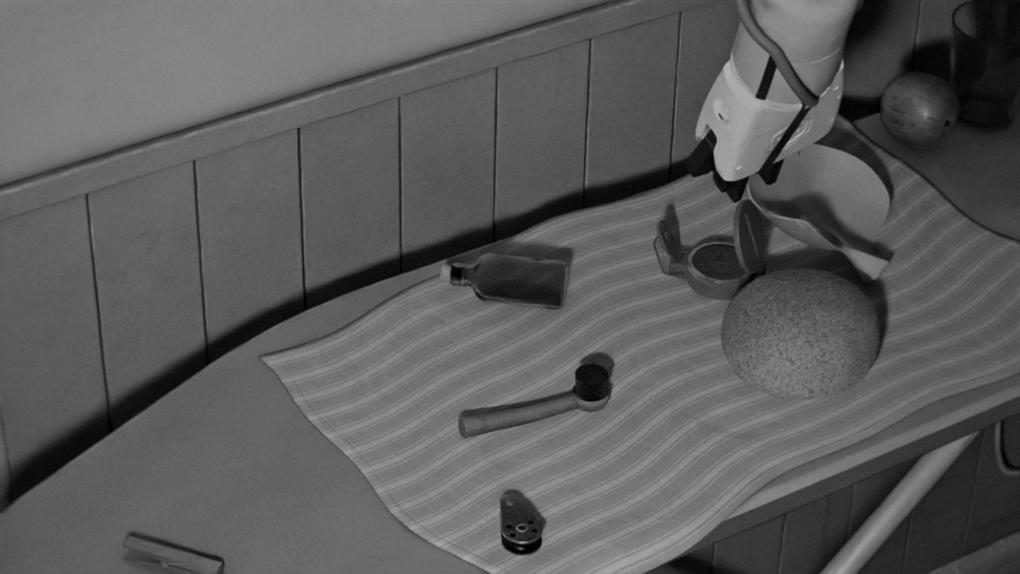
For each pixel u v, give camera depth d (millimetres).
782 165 2065
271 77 2012
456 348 1968
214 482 1837
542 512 1817
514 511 1795
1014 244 2092
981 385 1943
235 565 1767
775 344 1896
